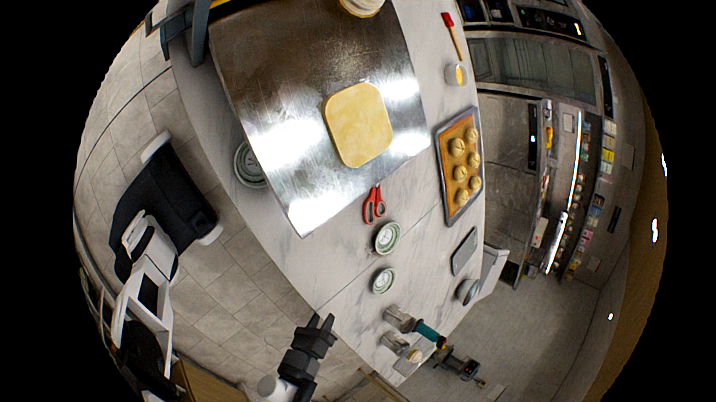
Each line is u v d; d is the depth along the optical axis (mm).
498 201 2681
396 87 412
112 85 357
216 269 1218
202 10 121
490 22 1407
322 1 258
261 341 1571
